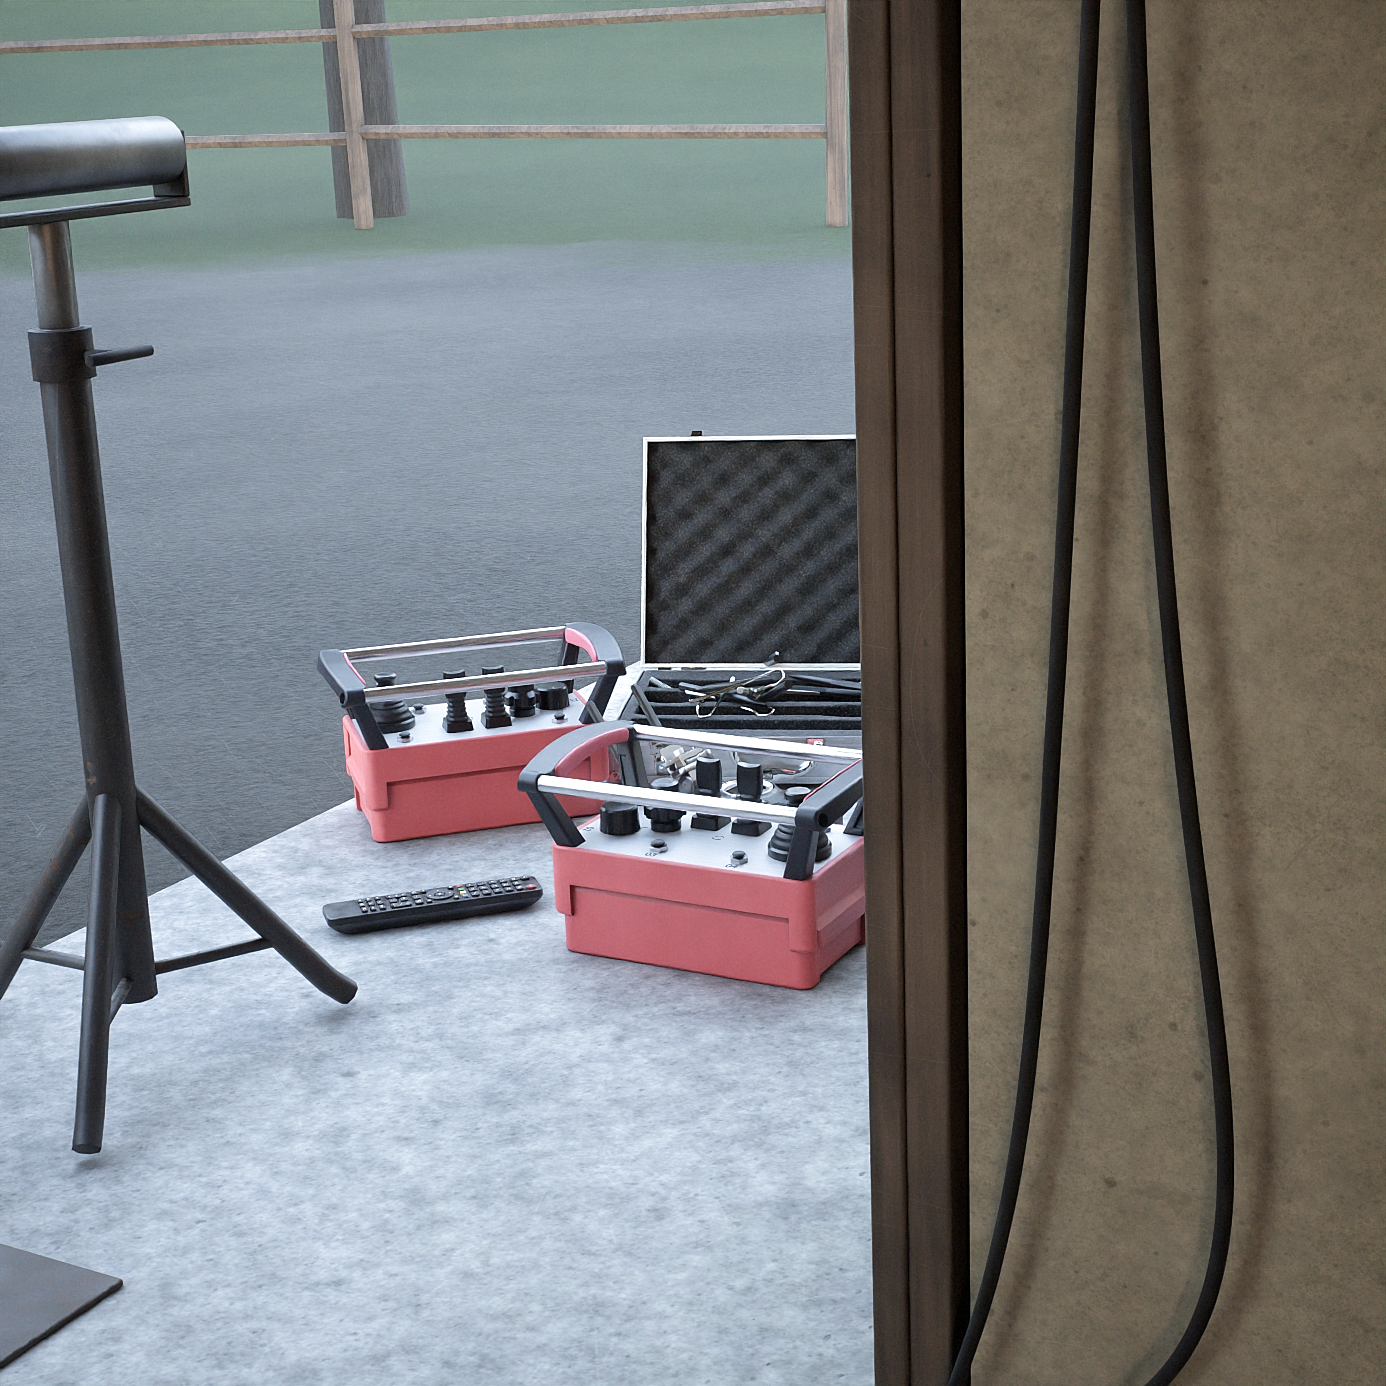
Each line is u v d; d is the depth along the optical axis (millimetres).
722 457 3031
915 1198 1291
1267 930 1142
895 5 1119
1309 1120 1157
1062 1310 1257
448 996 2157
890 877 1244
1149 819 1158
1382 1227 1153
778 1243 1693
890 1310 1317
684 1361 1547
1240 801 1132
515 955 2247
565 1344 1572
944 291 1148
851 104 1142
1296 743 1111
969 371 1144
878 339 1167
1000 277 1124
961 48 1104
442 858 2524
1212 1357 1219
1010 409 1139
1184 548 1113
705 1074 1973
